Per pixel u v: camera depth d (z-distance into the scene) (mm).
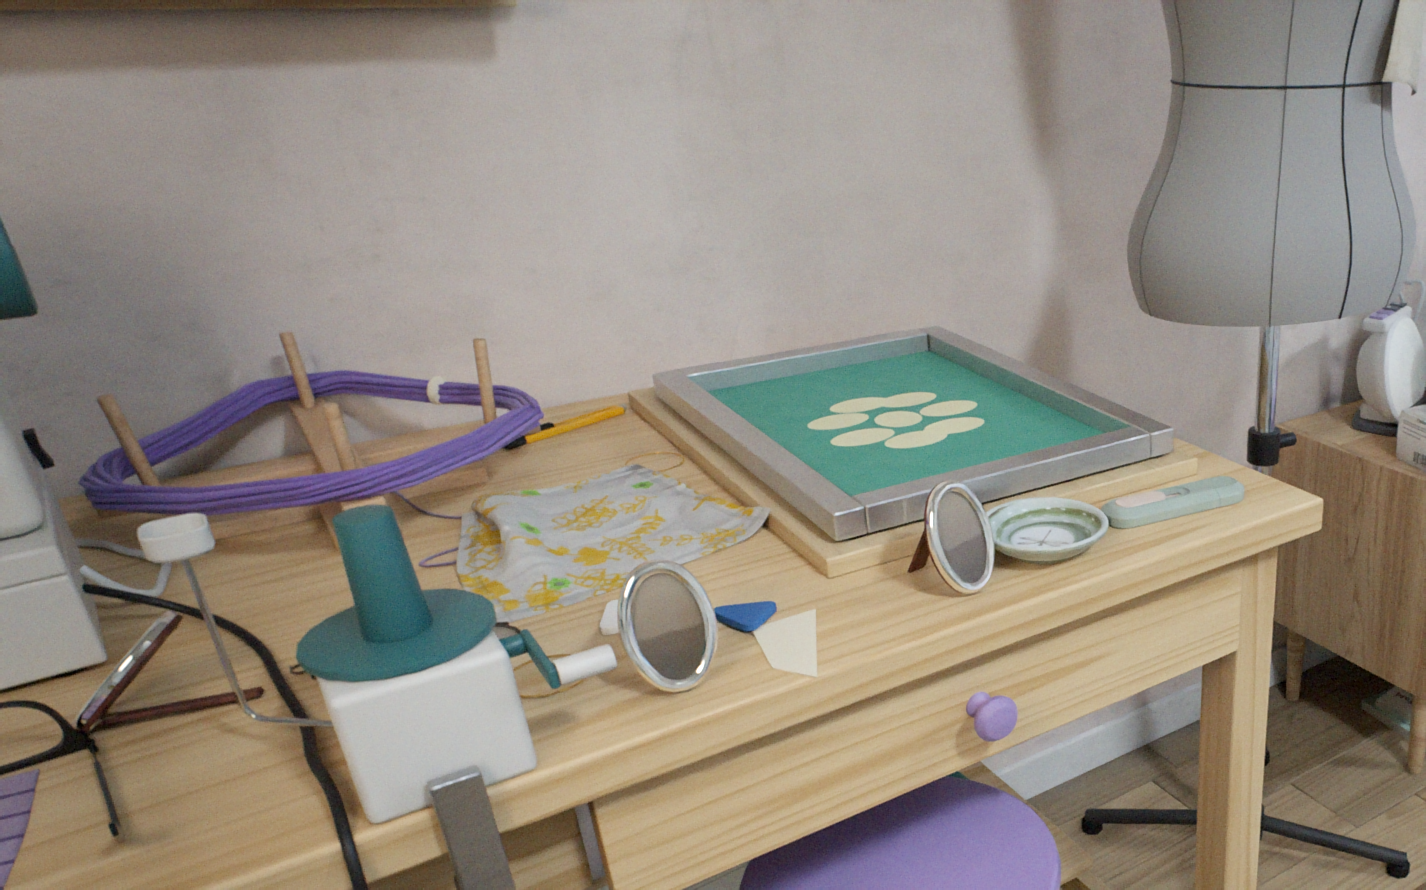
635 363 1224
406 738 585
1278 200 1184
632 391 1172
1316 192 1195
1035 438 1036
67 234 918
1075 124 1456
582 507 944
